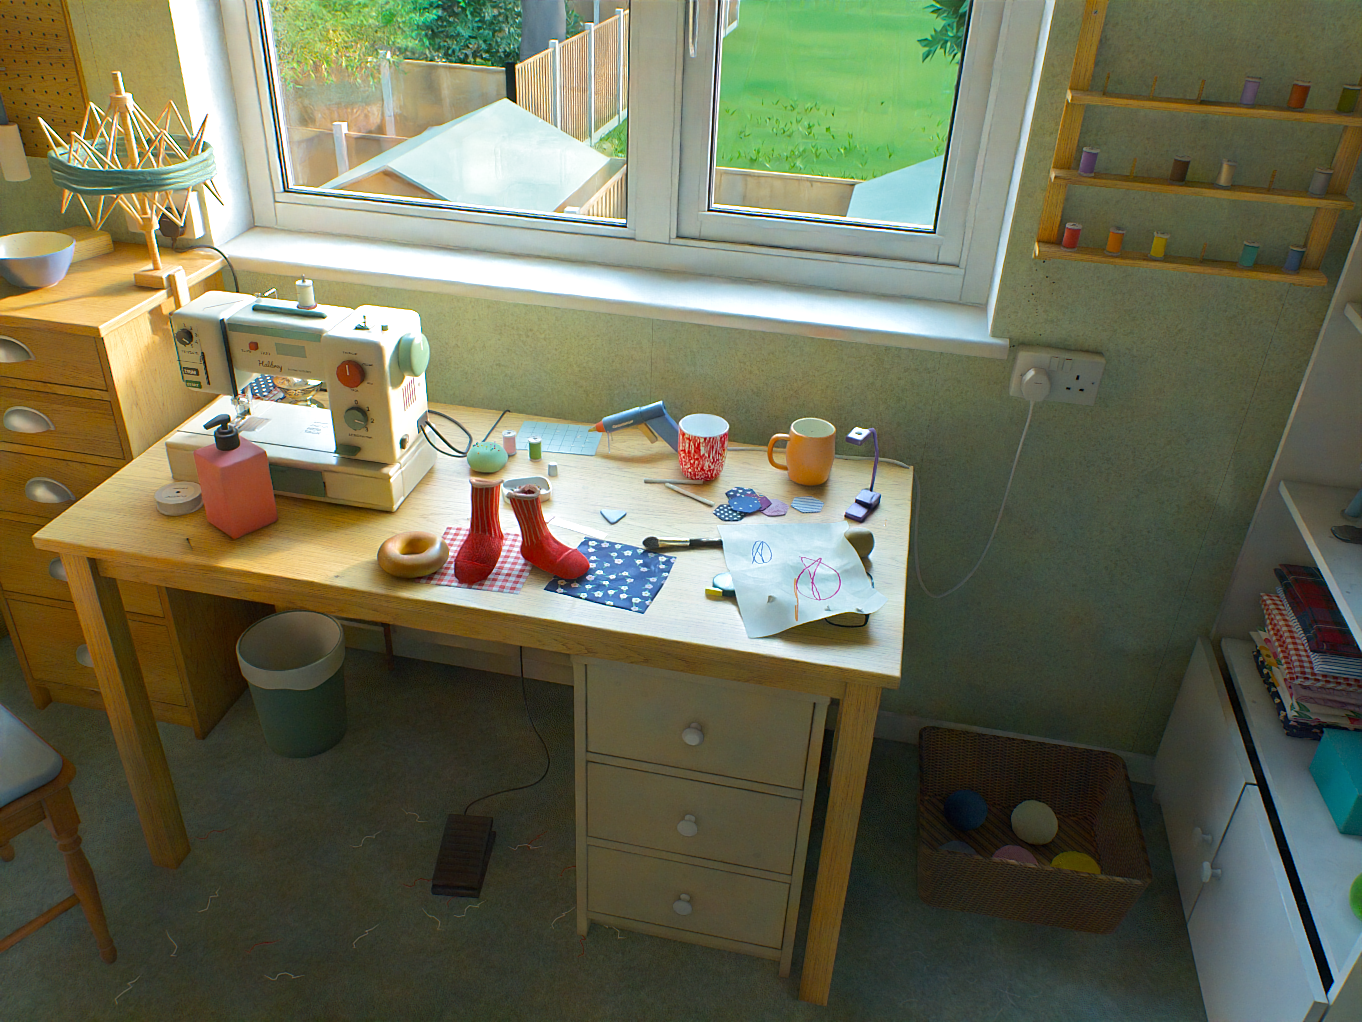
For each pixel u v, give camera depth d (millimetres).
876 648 1517
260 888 2031
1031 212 1828
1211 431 1952
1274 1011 1546
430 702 2480
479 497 1629
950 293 2075
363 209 2240
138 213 1942
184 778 2254
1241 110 1635
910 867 2135
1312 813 1697
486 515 1636
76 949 1907
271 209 2275
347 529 1717
